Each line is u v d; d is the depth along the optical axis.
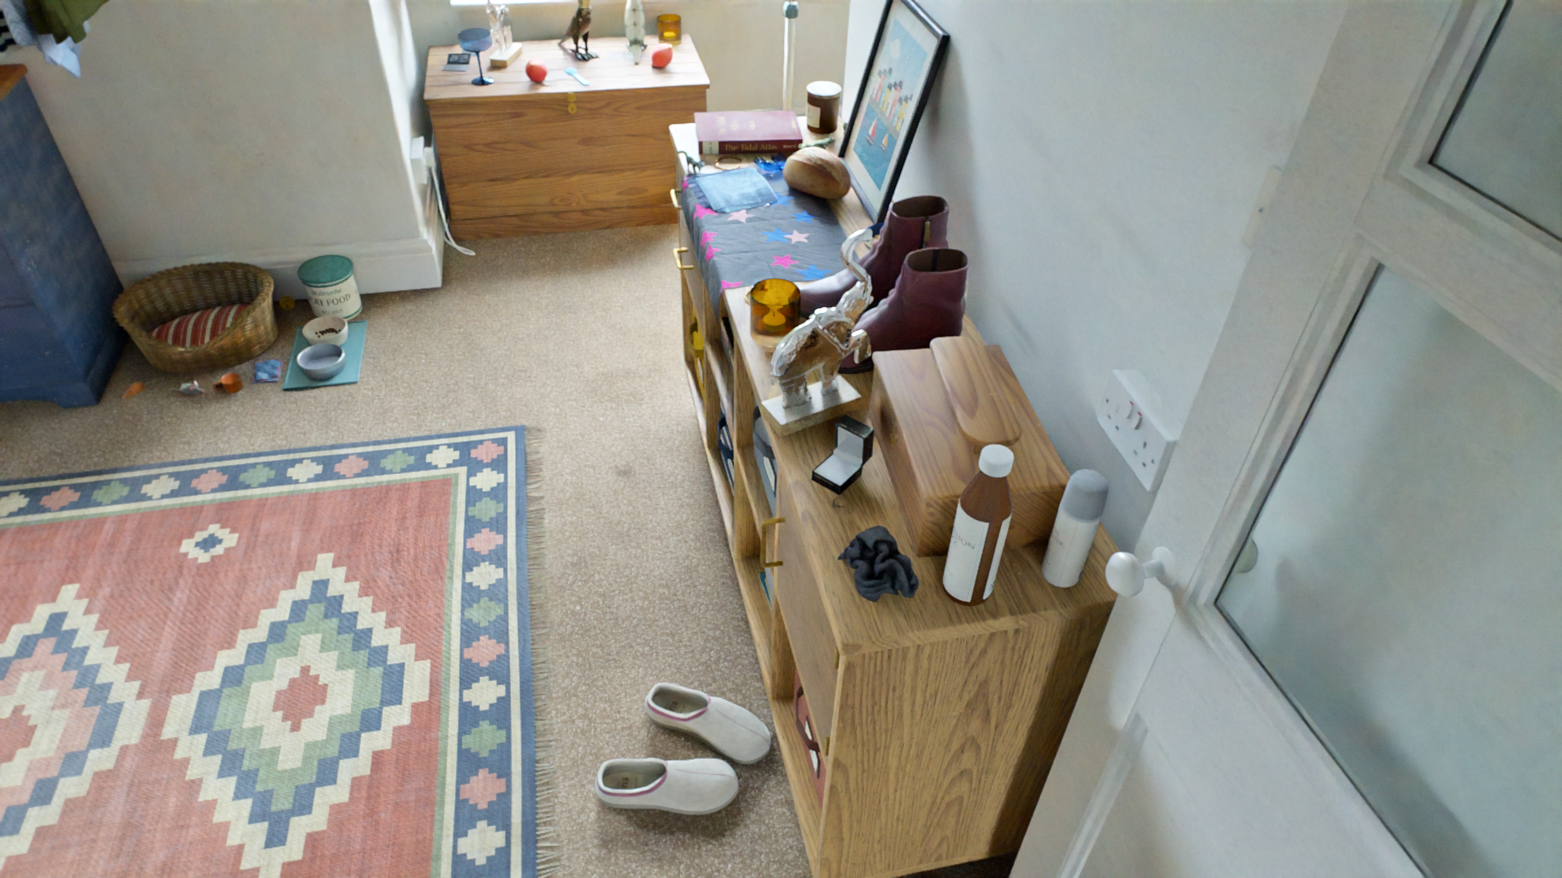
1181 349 1.195
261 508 2.431
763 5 3.657
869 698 1.316
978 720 1.413
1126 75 1.238
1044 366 1.553
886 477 1.435
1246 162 1.042
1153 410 1.228
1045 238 1.499
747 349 1.662
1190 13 1.102
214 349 2.792
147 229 2.907
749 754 1.931
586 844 1.821
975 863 1.814
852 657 1.248
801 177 2.038
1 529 2.356
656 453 2.629
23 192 2.485
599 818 1.859
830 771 1.425
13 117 2.482
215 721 1.984
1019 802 1.608
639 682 2.088
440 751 1.948
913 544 1.332
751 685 2.090
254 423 2.676
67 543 2.328
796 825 1.859
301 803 1.859
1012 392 1.402
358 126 2.847
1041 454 1.304
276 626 2.165
